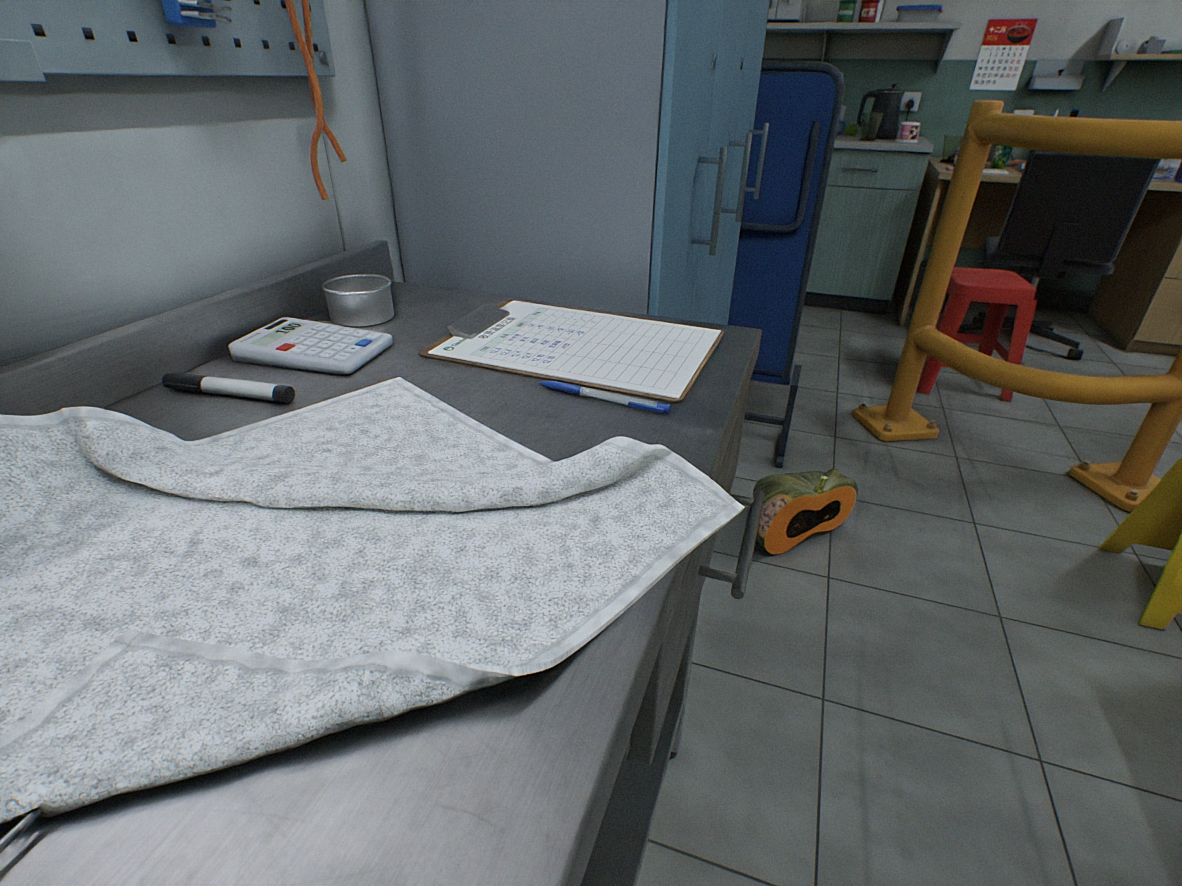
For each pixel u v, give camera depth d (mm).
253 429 573
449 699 329
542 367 707
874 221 3307
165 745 298
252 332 735
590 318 850
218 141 716
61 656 354
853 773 1219
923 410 2545
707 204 1194
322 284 814
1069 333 3344
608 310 893
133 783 286
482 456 542
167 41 619
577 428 598
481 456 542
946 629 1540
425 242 1028
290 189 821
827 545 1803
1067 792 1200
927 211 3195
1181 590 1523
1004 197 3493
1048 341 3238
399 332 801
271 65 732
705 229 1223
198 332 688
